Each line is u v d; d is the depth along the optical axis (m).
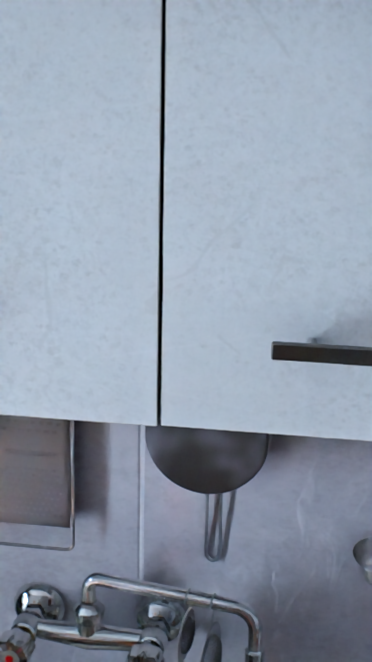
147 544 1.345
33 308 0.898
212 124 0.833
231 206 0.848
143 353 0.893
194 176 0.847
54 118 0.852
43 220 0.876
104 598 1.375
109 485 1.331
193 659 1.379
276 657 1.359
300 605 1.334
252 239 0.853
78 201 0.867
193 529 1.329
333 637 1.338
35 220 0.877
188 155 0.843
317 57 0.807
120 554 1.354
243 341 0.877
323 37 0.803
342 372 0.871
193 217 0.856
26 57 0.842
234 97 0.825
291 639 1.349
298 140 0.826
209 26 0.814
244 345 0.878
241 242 0.855
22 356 0.911
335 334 0.863
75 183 0.863
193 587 1.351
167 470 1.212
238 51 0.815
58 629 1.322
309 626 1.340
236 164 0.839
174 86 0.830
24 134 0.859
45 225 0.877
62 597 1.385
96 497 1.338
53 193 0.868
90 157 0.856
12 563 1.383
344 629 1.333
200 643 1.371
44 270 0.887
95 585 1.298
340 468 1.276
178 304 0.877
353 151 0.822
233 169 0.840
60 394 0.915
